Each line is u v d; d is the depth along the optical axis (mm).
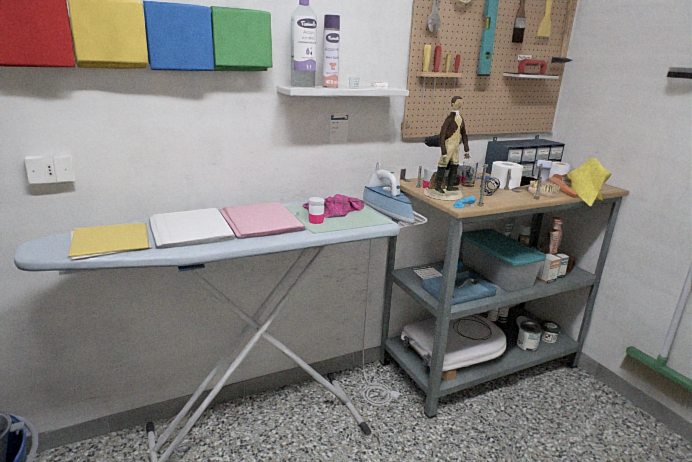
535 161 2236
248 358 1979
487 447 1823
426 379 1989
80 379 1691
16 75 1313
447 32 1840
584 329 2241
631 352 1993
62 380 1663
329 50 1586
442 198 1735
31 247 1286
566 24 2037
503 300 1906
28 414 1652
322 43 1661
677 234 1850
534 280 2091
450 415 1977
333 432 1860
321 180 1844
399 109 1889
